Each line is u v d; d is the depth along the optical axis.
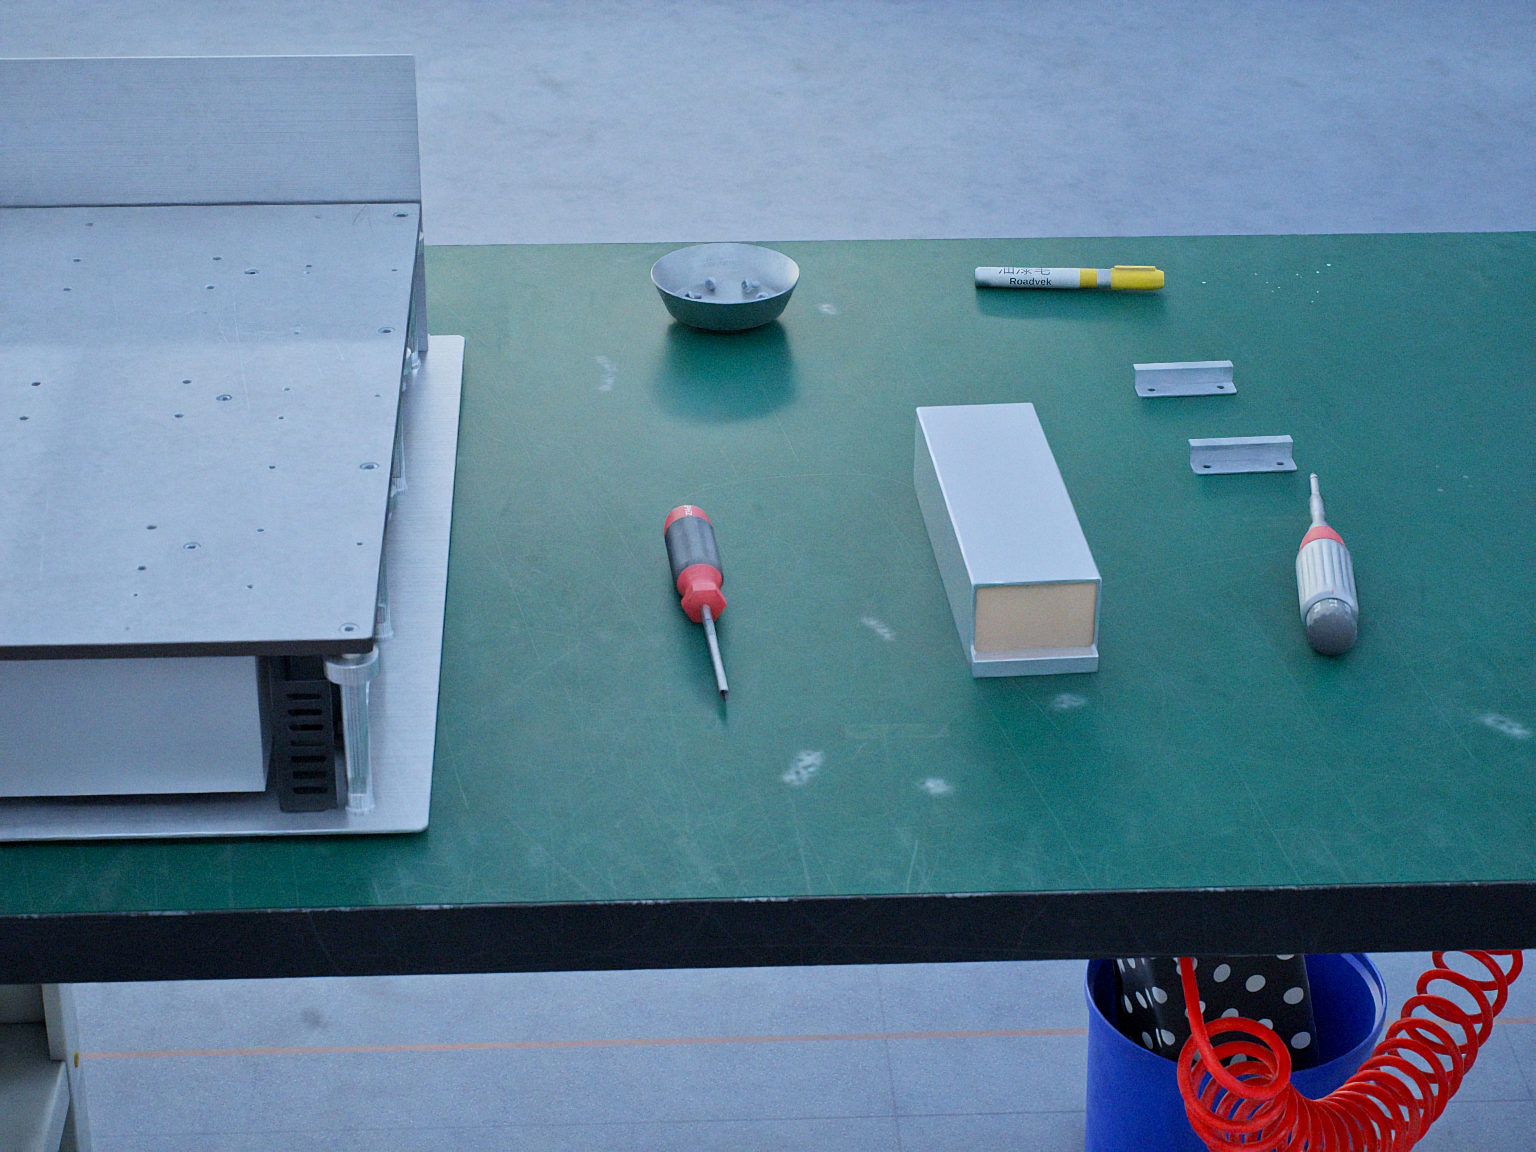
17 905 1.770
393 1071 2.947
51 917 1.762
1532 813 1.860
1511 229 4.656
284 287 2.176
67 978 1.781
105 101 2.261
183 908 1.768
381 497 1.916
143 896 1.778
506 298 2.469
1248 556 2.123
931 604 2.065
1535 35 5.365
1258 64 5.236
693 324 2.407
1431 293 2.490
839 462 2.236
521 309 2.452
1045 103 5.077
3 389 2.038
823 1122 2.888
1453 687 1.981
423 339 2.358
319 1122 2.883
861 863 1.811
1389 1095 2.285
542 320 2.435
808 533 2.146
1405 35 5.360
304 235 2.253
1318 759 1.909
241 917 1.768
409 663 1.977
